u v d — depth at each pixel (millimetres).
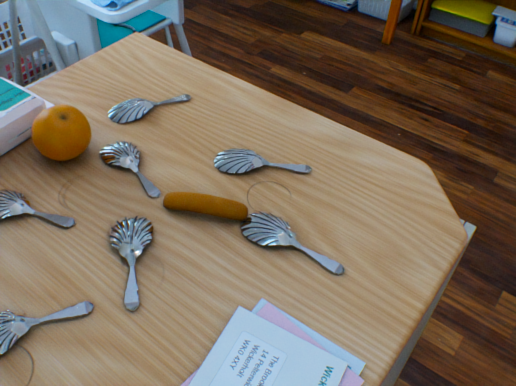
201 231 574
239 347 469
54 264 542
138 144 685
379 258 548
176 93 771
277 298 512
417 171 646
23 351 471
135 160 647
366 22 2813
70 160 661
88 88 780
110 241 556
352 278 529
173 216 591
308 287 521
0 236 570
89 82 792
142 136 697
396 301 509
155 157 666
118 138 694
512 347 1421
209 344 476
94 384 449
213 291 517
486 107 2248
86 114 733
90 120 723
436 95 2313
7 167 652
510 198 1848
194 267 539
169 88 781
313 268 538
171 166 653
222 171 643
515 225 1754
